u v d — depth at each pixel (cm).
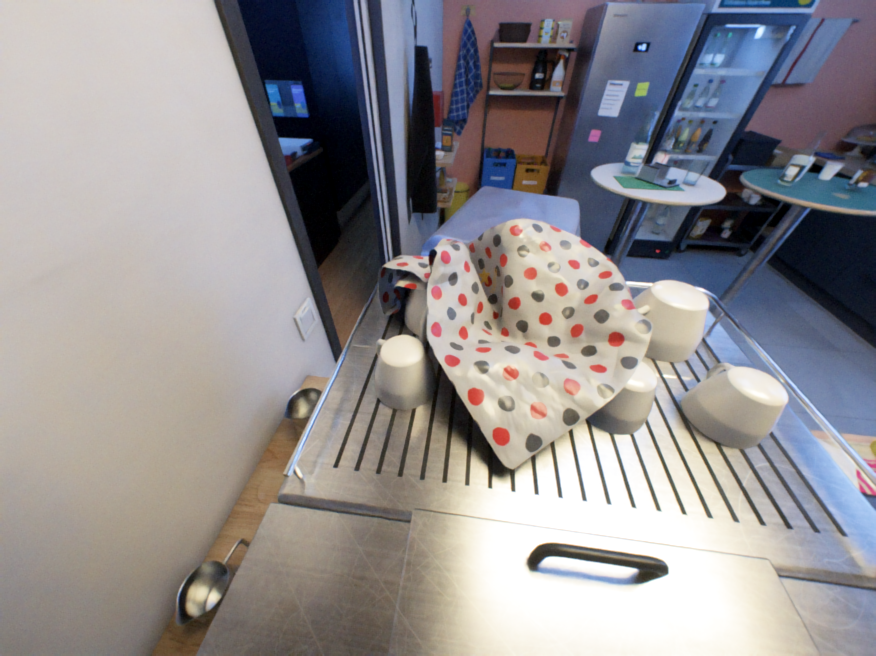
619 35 206.9
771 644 17.4
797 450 26.4
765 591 19.1
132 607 42.6
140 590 43.5
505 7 248.9
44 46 29.3
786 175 145.1
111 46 34.4
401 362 26.5
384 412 28.8
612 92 227.1
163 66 40.1
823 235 254.5
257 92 55.4
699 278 288.2
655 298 32.6
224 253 52.8
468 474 24.7
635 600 18.7
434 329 27.5
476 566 19.9
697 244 338.1
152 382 42.5
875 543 21.5
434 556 20.2
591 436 27.2
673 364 33.4
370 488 23.9
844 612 18.8
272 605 18.9
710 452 26.2
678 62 212.1
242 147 54.6
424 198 197.8
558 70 253.2
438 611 18.3
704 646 17.3
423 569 19.7
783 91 261.9
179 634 47.6
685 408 28.9
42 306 30.8
